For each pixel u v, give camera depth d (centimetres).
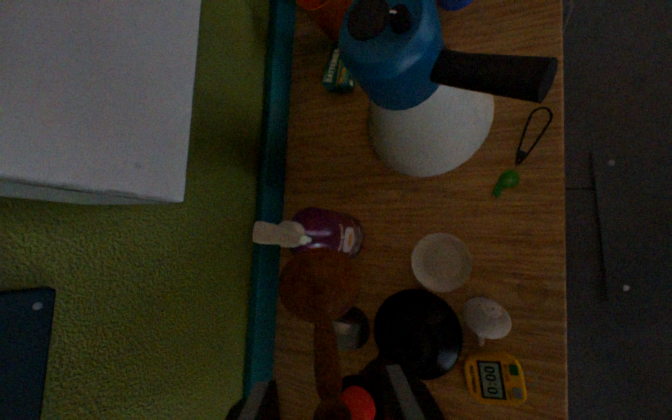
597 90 116.0
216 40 47.9
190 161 43.8
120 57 21.2
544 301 41.6
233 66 51.1
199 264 45.3
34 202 28.8
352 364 51.8
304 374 55.2
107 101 20.5
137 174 22.3
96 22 19.9
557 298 41.0
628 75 112.5
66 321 31.0
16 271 27.7
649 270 104.1
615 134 112.5
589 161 114.9
